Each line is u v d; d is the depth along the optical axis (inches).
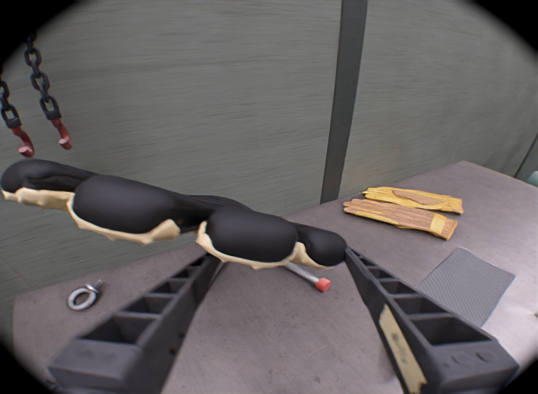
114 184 3.72
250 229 4.08
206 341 15.75
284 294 18.90
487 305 17.26
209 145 19.00
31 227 16.16
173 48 14.15
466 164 38.64
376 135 26.90
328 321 16.94
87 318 16.87
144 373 2.60
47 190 4.49
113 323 3.22
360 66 20.83
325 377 13.75
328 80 20.29
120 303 18.09
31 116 12.74
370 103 23.84
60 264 18.76
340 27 17.93
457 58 25.65
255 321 17.02
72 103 13.42
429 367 2.41
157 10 12.51
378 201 28.93
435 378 2.27
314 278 19.25
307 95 20.27
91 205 3.56
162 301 3.84
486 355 2.30
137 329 3.30
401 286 4.23
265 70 17.52
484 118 36.02
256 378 13.76
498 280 19.17
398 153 30.65
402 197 29.47
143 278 20.20
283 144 22.06
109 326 3.15
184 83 15.67
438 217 25.38
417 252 22.42
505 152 48.23
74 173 4.93
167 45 13.91
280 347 15.42
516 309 16.80
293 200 26.90
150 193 3.79
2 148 12.82
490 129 39.06
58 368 2.20
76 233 18.03
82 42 11.85
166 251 22.92
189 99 16.41
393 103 25.24
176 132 17.31
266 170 22.87
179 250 23.01
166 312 3.35
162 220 3.84
